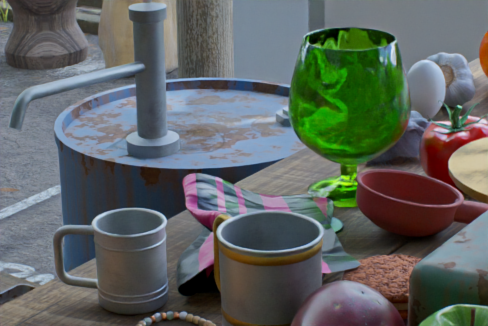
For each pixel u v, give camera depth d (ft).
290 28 7.070
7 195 11.235
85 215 4.783
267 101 5.366
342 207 3.609
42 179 11.600
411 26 6.764
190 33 5.906
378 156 3.922
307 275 2.713
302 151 4.058
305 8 6.823
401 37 6.764
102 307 3.038
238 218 2.843
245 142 4.879
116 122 5.137
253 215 2.861
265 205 3.471
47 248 10.130
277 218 2.868
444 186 3.453
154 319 2.948
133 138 4.780
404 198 3.511
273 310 2.707
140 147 4.728
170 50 14.642
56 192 11.287
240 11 7.830
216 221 2.919
